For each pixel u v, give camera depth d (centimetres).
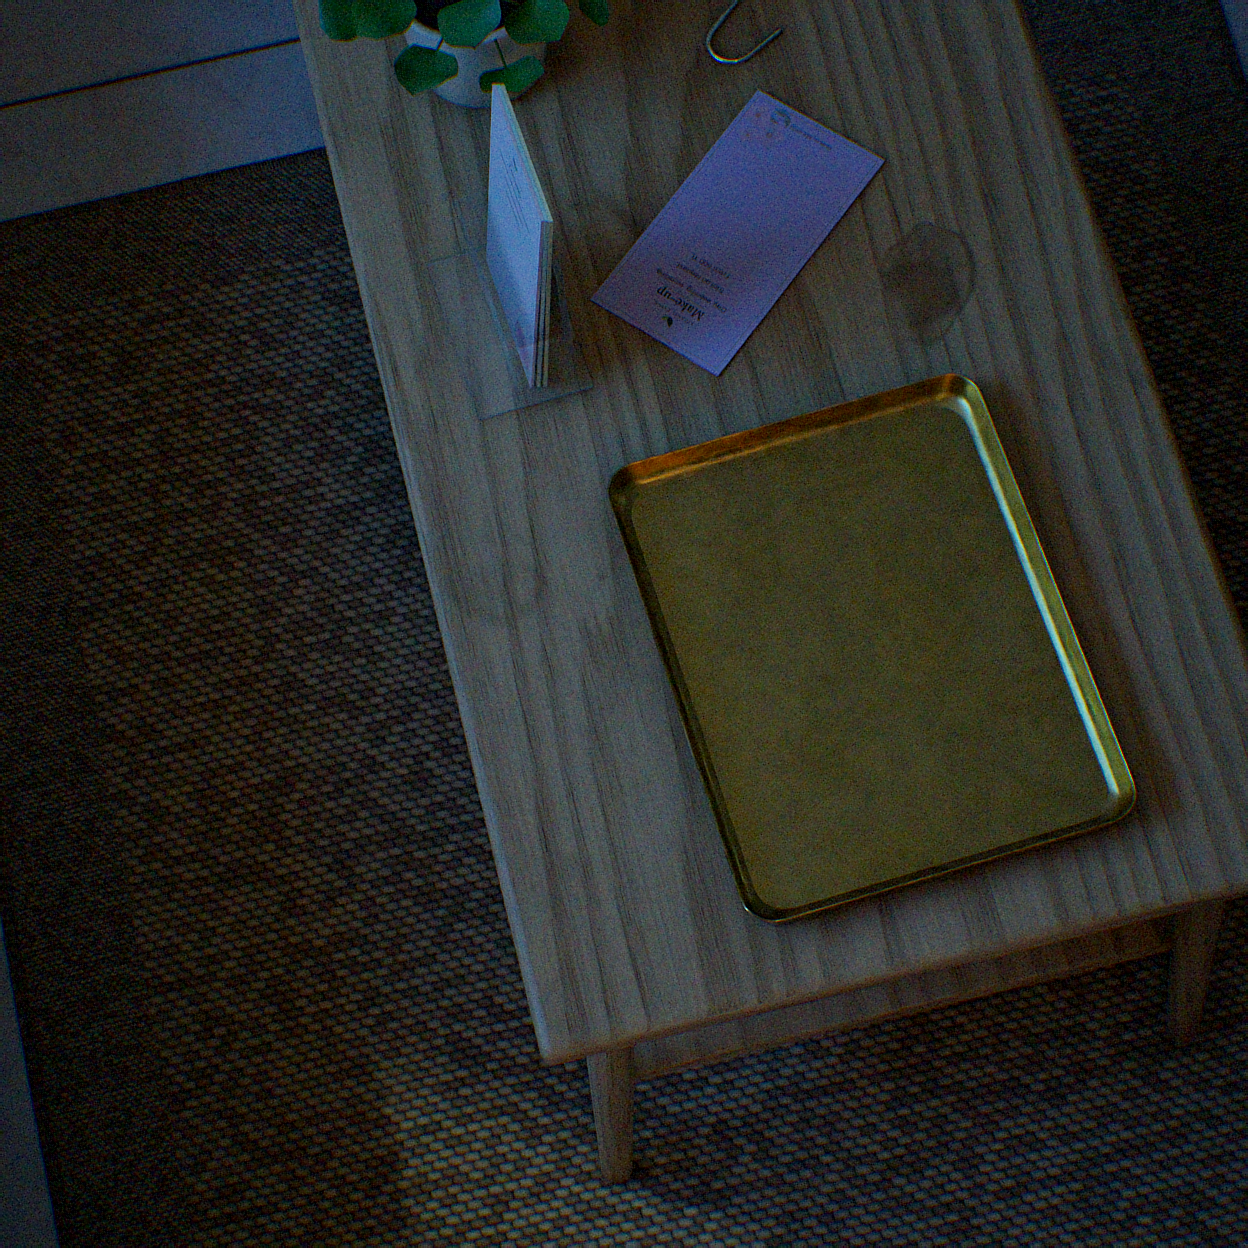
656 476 192.8
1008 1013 221.8
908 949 180.2
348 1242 217.5
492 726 187.2
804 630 188.4
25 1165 221.5
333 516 240.5
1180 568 189.1
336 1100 221.7
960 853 182.1
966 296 197.5
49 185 254.8
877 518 191.2
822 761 184.9
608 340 197.5
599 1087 200.1
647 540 191.4
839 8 206.9
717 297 198.1
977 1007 222.1
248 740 233.3
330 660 235.7
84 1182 220.3
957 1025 221.7
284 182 253.2
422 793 230.9
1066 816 182.7
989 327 196.5
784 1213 216.7
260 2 261.1
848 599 189.1
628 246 200.3
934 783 183.9
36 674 236.5
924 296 197.6
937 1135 218.5
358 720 233.6
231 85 257.9
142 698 235.1
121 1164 220.7
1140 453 192.4
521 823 184.6
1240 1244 214.4
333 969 225.7
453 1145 219.9
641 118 204.2
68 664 236.7
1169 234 247.0
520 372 196.9
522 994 224.2
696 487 192.7
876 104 203.7
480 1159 219.4
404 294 199.7
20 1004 225.8
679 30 206.8
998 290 197.6
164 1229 218.7
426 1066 222.4
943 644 187.5
